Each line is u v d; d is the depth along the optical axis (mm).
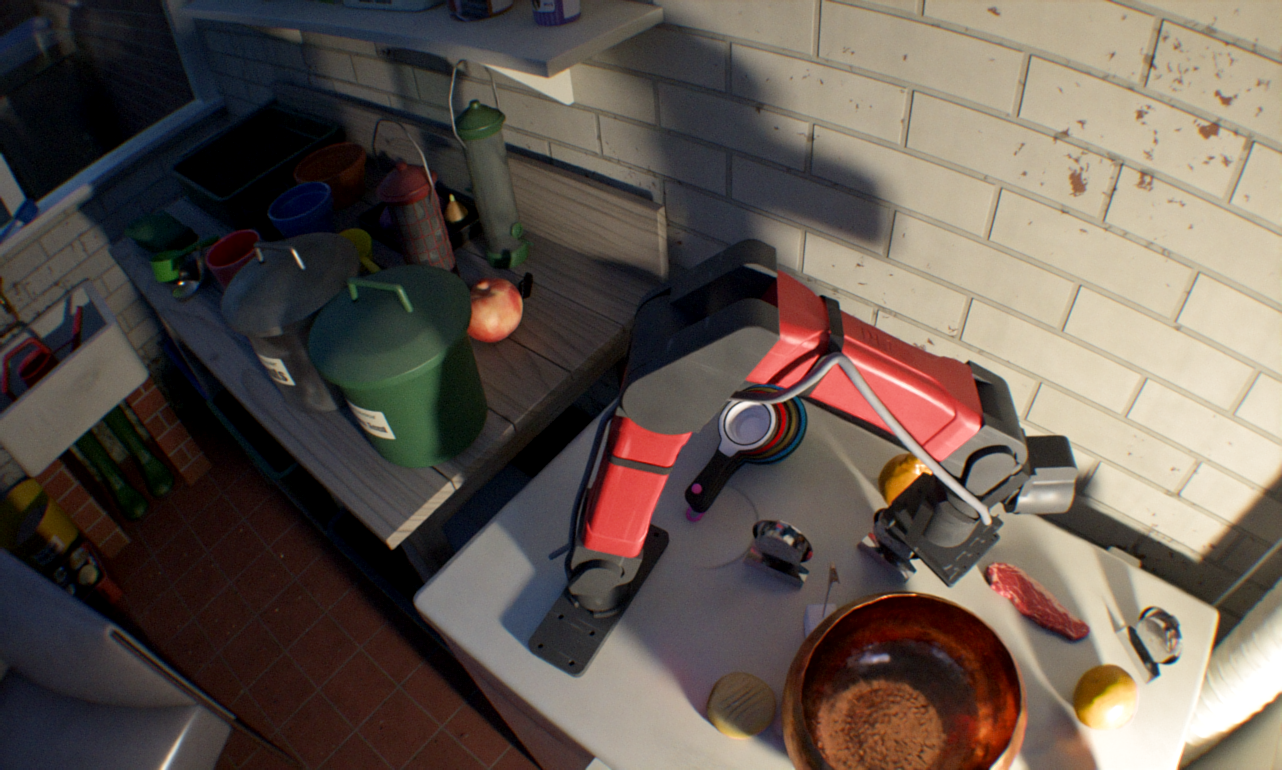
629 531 650
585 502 703
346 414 970
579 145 1076
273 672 1589
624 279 1130
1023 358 812
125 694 986
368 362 759
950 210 760
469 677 1588
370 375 755
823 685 699
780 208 915
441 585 817
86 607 923
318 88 1481
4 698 1017
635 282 1123
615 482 602
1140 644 673
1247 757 641
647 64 896
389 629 1676
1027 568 780
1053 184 660
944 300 839
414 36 826
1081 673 683
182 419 2203
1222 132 508
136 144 1758
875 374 486
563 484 909
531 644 752
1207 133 519
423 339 776
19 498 1720
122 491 1909
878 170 788
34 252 1586
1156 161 570
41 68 2854
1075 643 708
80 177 1673
